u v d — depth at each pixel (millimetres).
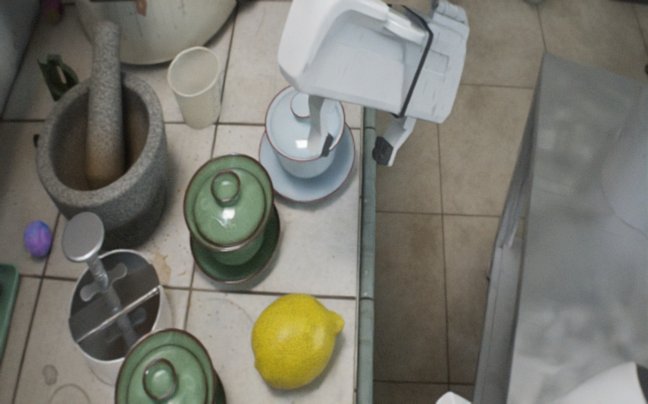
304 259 743
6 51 882
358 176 796
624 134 962
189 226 685
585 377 863
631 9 2143
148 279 675
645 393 313
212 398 593
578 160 1043
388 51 544
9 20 885
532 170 1047
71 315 660
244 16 942
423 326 1601
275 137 745
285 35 512
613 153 1000
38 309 721
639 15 2128
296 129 738
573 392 357
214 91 805
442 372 1541
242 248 692
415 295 1643
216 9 876
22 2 920
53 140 710
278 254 747
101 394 670
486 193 1785
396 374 1544
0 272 737
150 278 675
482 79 1990
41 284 738
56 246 762
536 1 2115
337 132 748
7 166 826
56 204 677
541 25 2104
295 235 759
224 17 903
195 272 739
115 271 638
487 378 1371
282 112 753
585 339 891
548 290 931
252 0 960
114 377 657
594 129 1074
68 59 917
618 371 337
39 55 926
